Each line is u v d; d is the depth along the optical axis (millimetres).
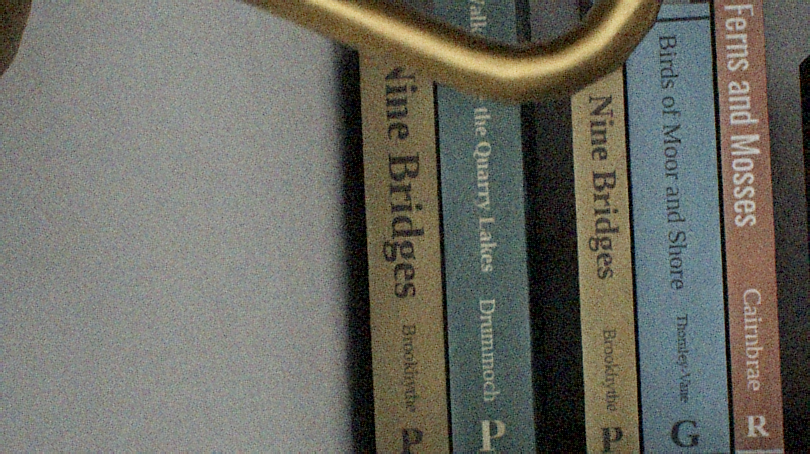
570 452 745
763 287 662
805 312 843
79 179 345
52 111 330
